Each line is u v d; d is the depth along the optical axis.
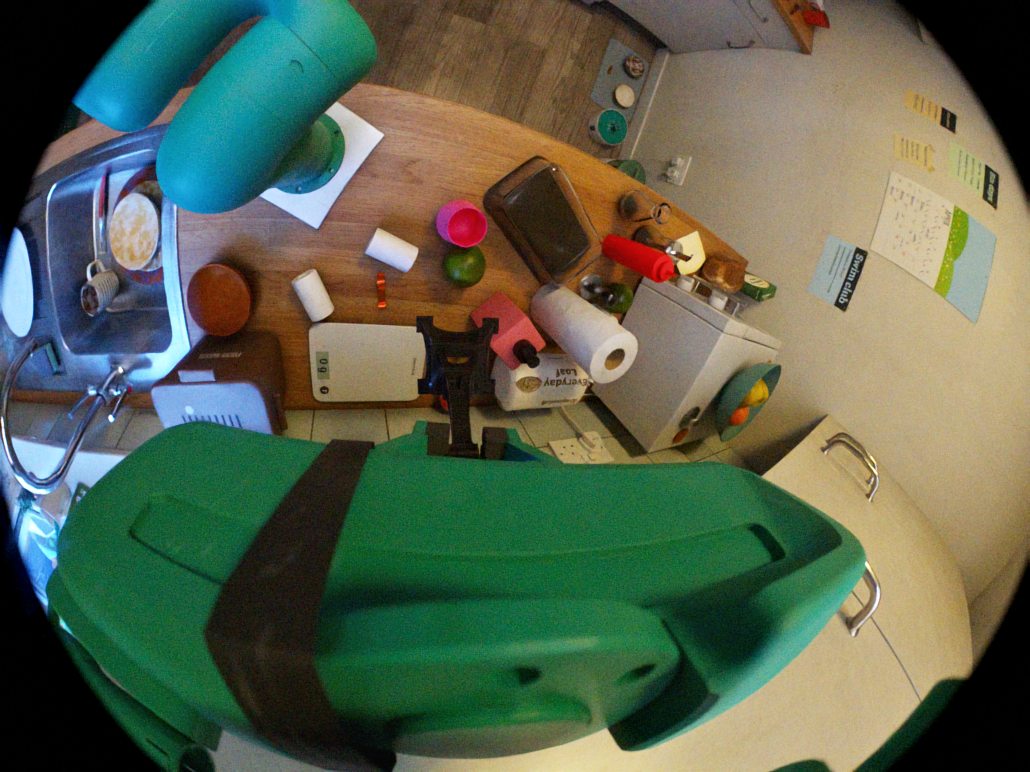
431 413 0.660
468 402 0.166
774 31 0.398
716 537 0.062
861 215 0.491
